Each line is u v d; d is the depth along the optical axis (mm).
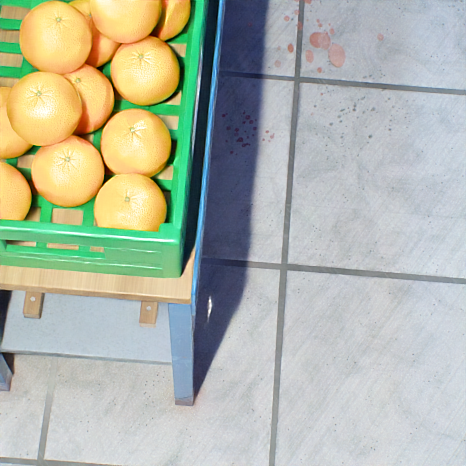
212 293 1708
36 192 1278
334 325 1692
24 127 1185
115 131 1226
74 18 1215
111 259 1204
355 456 1622
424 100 1832
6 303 1572
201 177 1289
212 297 1705
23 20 1230
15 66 1335
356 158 1792
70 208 1266
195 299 1248
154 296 1237
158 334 1560
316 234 1744
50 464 1612
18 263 1236
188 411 1641
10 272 1243
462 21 1886
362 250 1736
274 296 1708
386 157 1794
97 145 1294
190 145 1210
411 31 1877
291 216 1755
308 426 1636
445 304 1708
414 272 1726
